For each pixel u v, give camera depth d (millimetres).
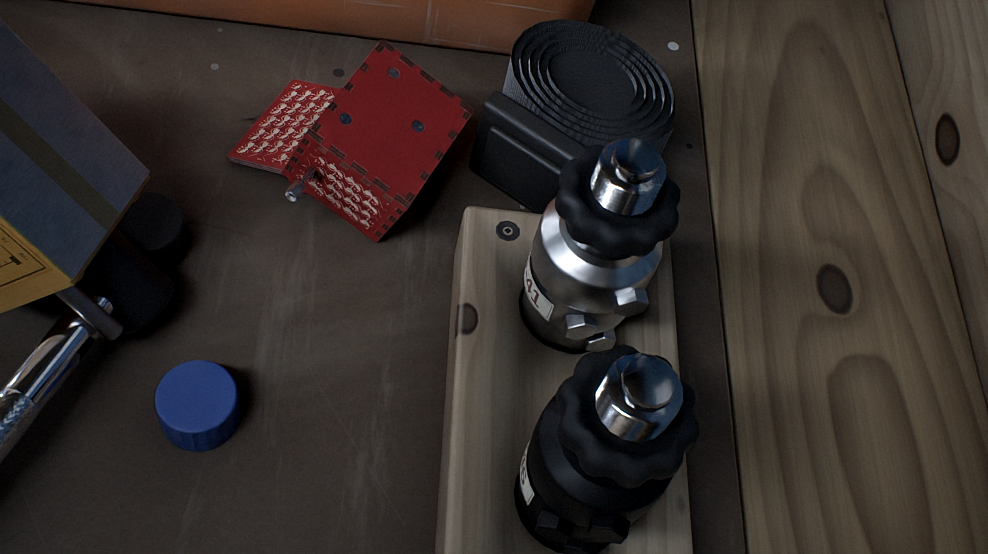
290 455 382
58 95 356
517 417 363
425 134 425
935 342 455
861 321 456
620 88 446
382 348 412
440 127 430
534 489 317
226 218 435
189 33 489
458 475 348
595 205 324
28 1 484
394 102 424
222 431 372
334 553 365
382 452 388
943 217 496
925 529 405
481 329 380
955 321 464
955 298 471
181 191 439
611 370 274
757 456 412
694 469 404
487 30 491
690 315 443
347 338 412
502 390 368
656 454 276
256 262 425
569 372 376
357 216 429
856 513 404
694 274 455
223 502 369
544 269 347
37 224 336
